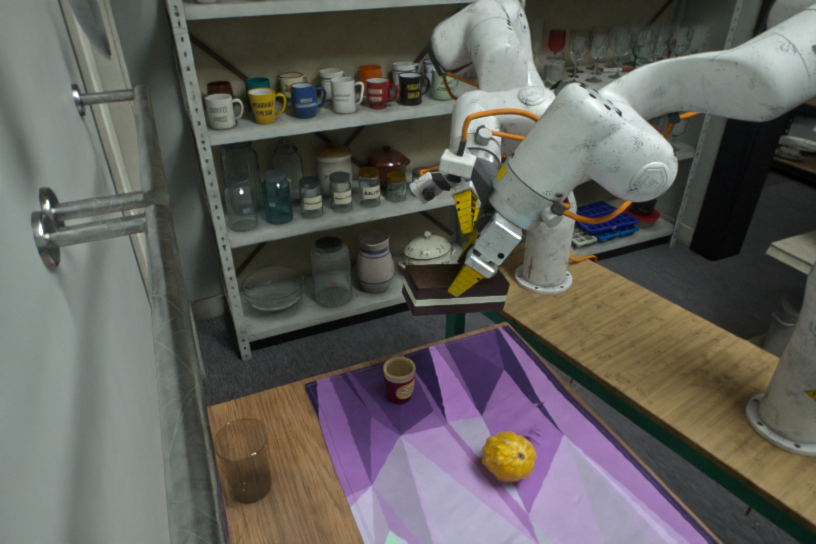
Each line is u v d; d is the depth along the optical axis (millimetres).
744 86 572
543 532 693
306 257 2384
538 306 1172
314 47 1984
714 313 2358
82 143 546
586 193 2861
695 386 968
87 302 400
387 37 2070
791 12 609
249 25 1867
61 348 307
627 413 965
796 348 808
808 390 806
